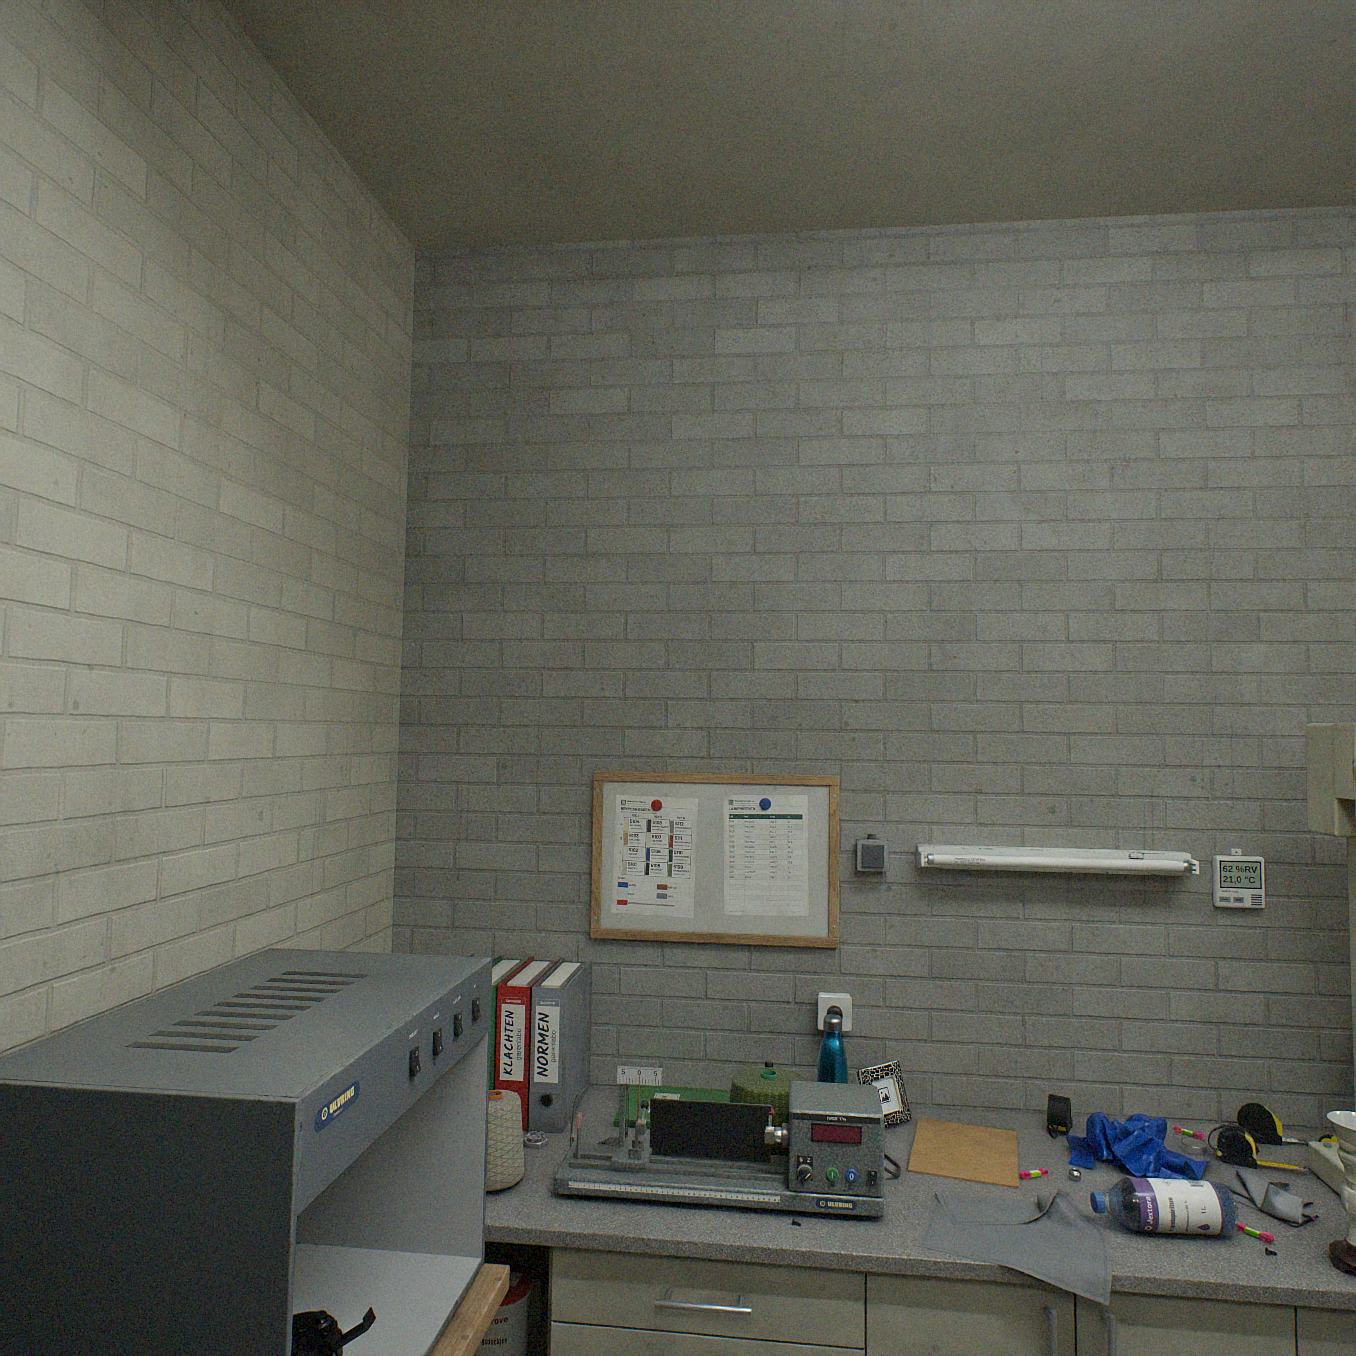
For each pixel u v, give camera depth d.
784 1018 2.331
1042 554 2.333
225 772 1.737
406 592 2.519
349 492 2.210
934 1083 2.280
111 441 1.443
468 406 2.534
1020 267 2.386
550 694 2.455
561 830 2.428
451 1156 1.640
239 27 1.765
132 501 1.490
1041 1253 1.631
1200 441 2.307
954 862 2.225
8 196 1.253
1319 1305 1.536
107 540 1.436
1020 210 2.346
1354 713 2.225
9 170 1.254
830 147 2.105
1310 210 2.313
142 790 1.517
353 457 2.228
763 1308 1.656
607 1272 1.692
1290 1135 2.137
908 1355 1.623
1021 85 1.896
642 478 2.464
